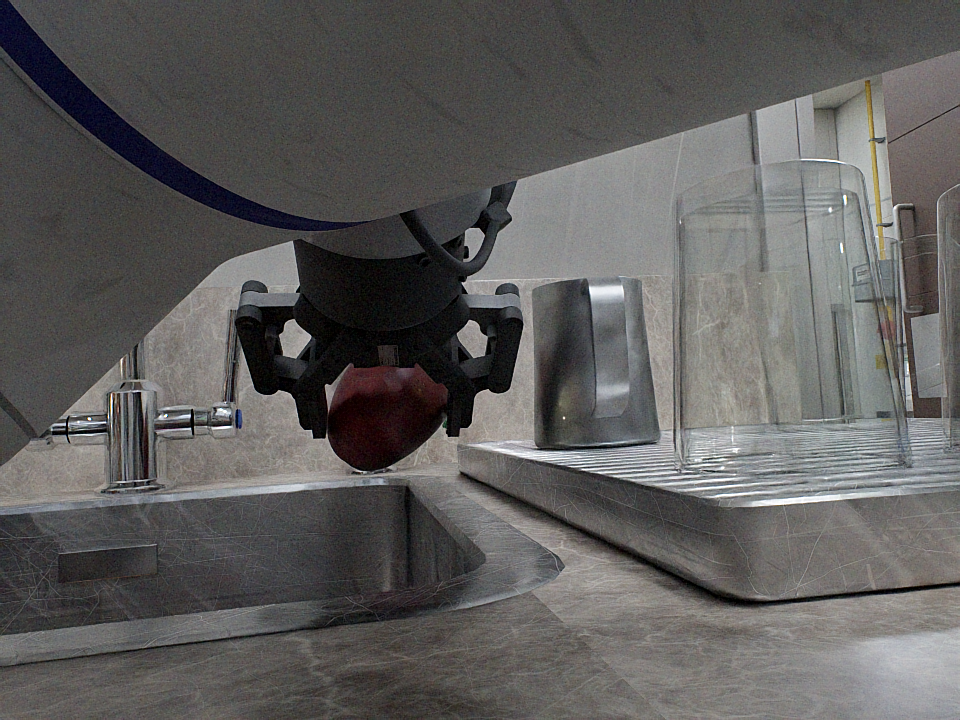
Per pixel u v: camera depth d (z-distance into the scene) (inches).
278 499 20.53
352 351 14.11
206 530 20.13
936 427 16.58
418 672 5.17
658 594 6.86
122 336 4.94
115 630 6.61
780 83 2.83
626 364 14.64
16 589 19.21
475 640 5.80
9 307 3.88
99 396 24.79
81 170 3.80
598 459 12.60
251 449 25.49
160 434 22.20
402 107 3.00
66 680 5.54
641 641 5.55
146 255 4.54
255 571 20.23
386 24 2.61
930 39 2.58
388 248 10.86
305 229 4.54
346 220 4.42
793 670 4.83
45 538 19.45
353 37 2.70
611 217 29.41
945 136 76.32
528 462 12.91
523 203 28.82
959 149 74.66
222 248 4.96
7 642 6.49
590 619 6.18
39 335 4.12
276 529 20.44
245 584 20.15
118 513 19.80
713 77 2.72
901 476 7.86
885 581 6.45
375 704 4.65
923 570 6.50
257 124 3.26
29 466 24.27
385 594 7.24
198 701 4.91
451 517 12.26
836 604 6.26
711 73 2.69
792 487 7.42
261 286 14.25
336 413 16.84
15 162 3.65
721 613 6.16
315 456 25.85
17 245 3.82
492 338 14.53
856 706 4.25
